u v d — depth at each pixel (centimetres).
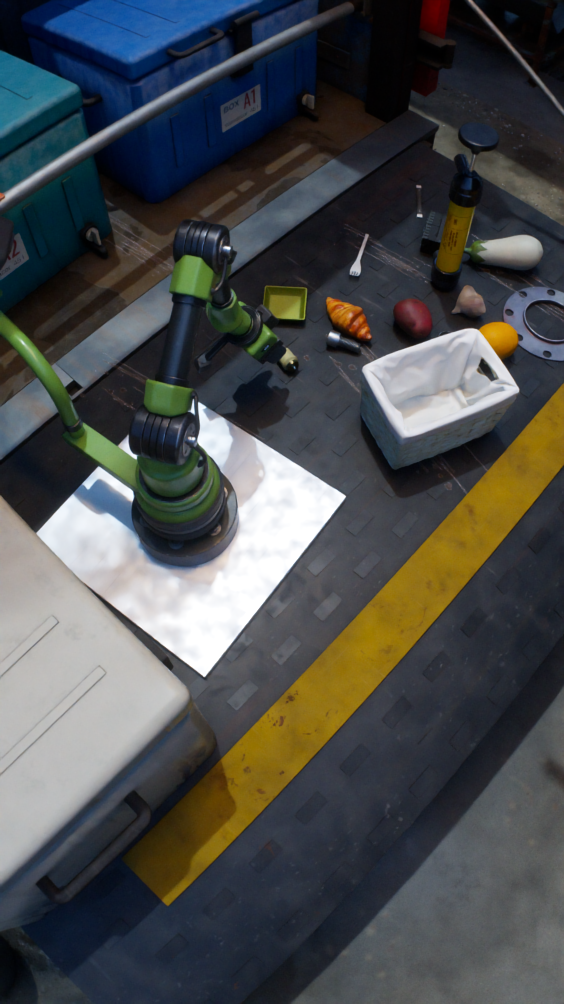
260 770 105.0
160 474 100.6
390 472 127.7
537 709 179.9
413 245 152.5
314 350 139.8
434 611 115.6
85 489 125.8
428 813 169.2
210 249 90.1
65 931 94.6
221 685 111.5
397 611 115.8
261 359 122.1
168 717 72.4
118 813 83.4
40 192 131.8
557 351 138.9
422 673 112.2
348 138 169.7
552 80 306.2
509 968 150.6
